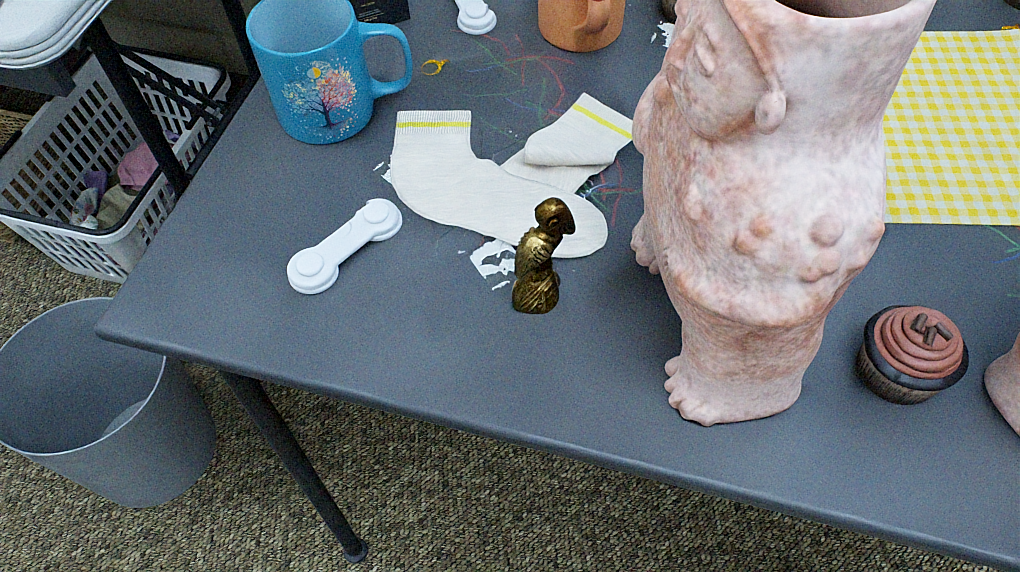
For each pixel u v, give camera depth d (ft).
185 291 2.009
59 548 4.066
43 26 2.630
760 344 1.548
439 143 2.265
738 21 1.121
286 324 1.948
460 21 2.540
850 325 1.912
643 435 1.764
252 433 4.394
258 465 4.289
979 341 1.880
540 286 1.892
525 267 1.798
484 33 2.549
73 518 4.151
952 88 2.353
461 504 4.143
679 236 1.490
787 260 1.280
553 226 1.727
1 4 2.679
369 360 1.886
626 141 2.249
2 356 3.680
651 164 1.618
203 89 5.802
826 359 1.861
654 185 1.604
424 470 4.251
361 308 1.969
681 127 1.426
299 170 2.233
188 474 4.138
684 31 1.246
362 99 2.242
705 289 1.425
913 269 1.999
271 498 4.185
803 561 3.946
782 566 3.935
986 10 2.553
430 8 2.626
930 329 1.667
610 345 1.895
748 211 1.287
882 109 1.252
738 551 3.979
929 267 2.001
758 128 1.210
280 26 2.219
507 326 1.931
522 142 2.276
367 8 2.497
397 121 2.324
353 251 2.029
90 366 4.137
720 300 1.401
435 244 2.076
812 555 3.962
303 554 4.018
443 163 2.222
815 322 1.523
